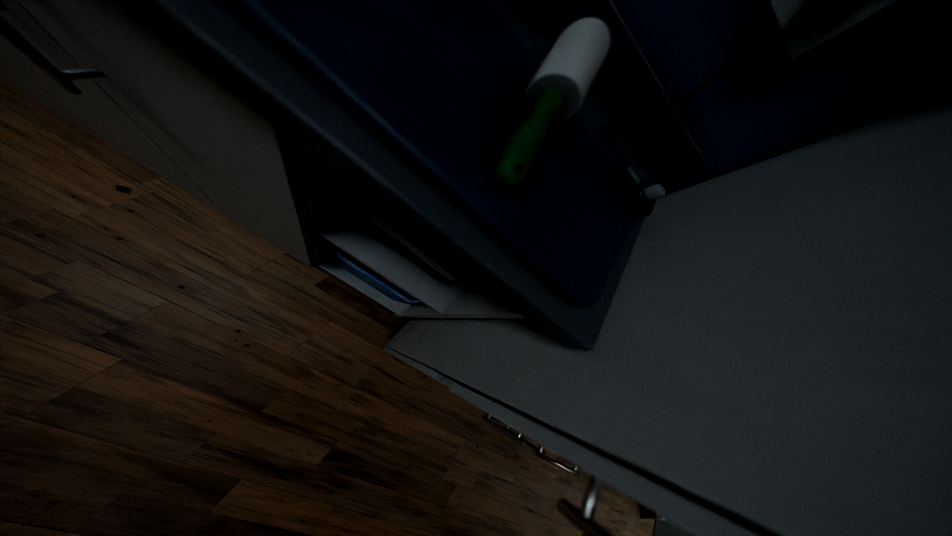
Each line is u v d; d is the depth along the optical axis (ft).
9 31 0.682
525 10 1.051
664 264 1.025
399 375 3.120
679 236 1.116
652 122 1.245
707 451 0.495
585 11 1.038
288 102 0.442
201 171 1.378
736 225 0.954
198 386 2.188
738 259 0.821
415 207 0.536
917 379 0.411
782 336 0.574
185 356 2.188
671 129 1.234
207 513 2.053
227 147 0.925
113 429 1.902
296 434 2.465
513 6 0.999
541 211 0.688
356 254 1.662
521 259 0.654
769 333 0.595
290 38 0.424
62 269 1.946
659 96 1.153
